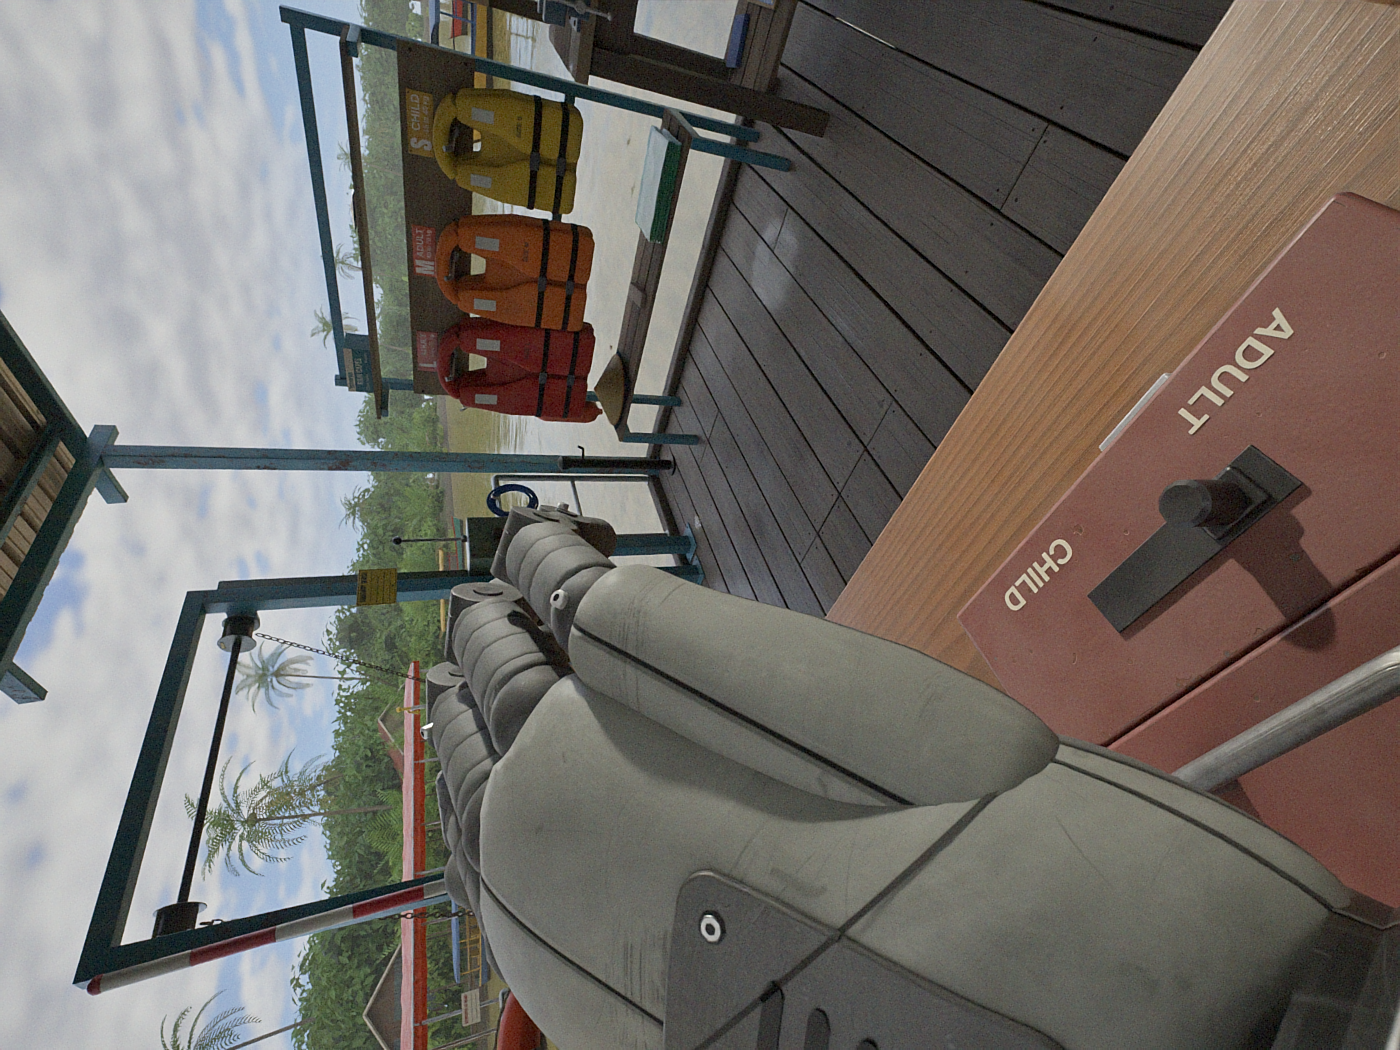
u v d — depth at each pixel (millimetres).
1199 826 58
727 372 2901
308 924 1781
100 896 1744
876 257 1920
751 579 2741
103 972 1644
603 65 1825
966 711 68
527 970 87
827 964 61
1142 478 268
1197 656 251
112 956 1667
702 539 3228
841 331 2093
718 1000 67
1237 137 359
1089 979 53
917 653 76
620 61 1830
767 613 82
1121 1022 51
